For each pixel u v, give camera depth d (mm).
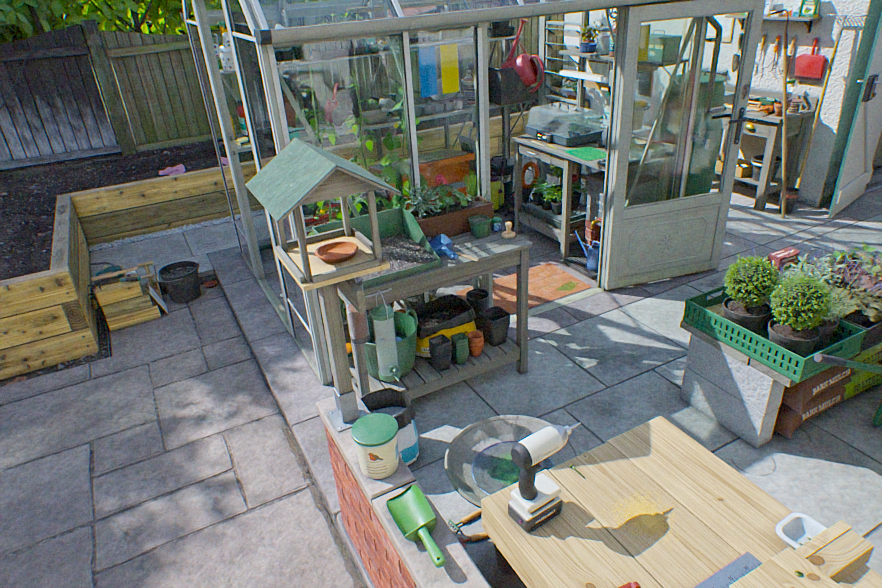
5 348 3775
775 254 3013
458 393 3231
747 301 2718
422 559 1607
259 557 2511
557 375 3320
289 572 2438
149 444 3167
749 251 4541
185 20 4193
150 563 2514
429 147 6546
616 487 1524
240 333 4111
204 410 3393
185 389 3580
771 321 2623
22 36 5450
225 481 2901
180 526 2677
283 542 2569
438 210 3005
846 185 4954
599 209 4309
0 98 5343
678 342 3538
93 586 2443
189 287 4508
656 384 3203
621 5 3211
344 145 6134
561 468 1591
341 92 4706
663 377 3261
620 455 1621
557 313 3904
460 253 2910
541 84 5096
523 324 3197
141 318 4300
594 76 4208
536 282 4288
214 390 3553
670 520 1427
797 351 2512
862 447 2725
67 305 3836
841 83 4777
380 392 2770
